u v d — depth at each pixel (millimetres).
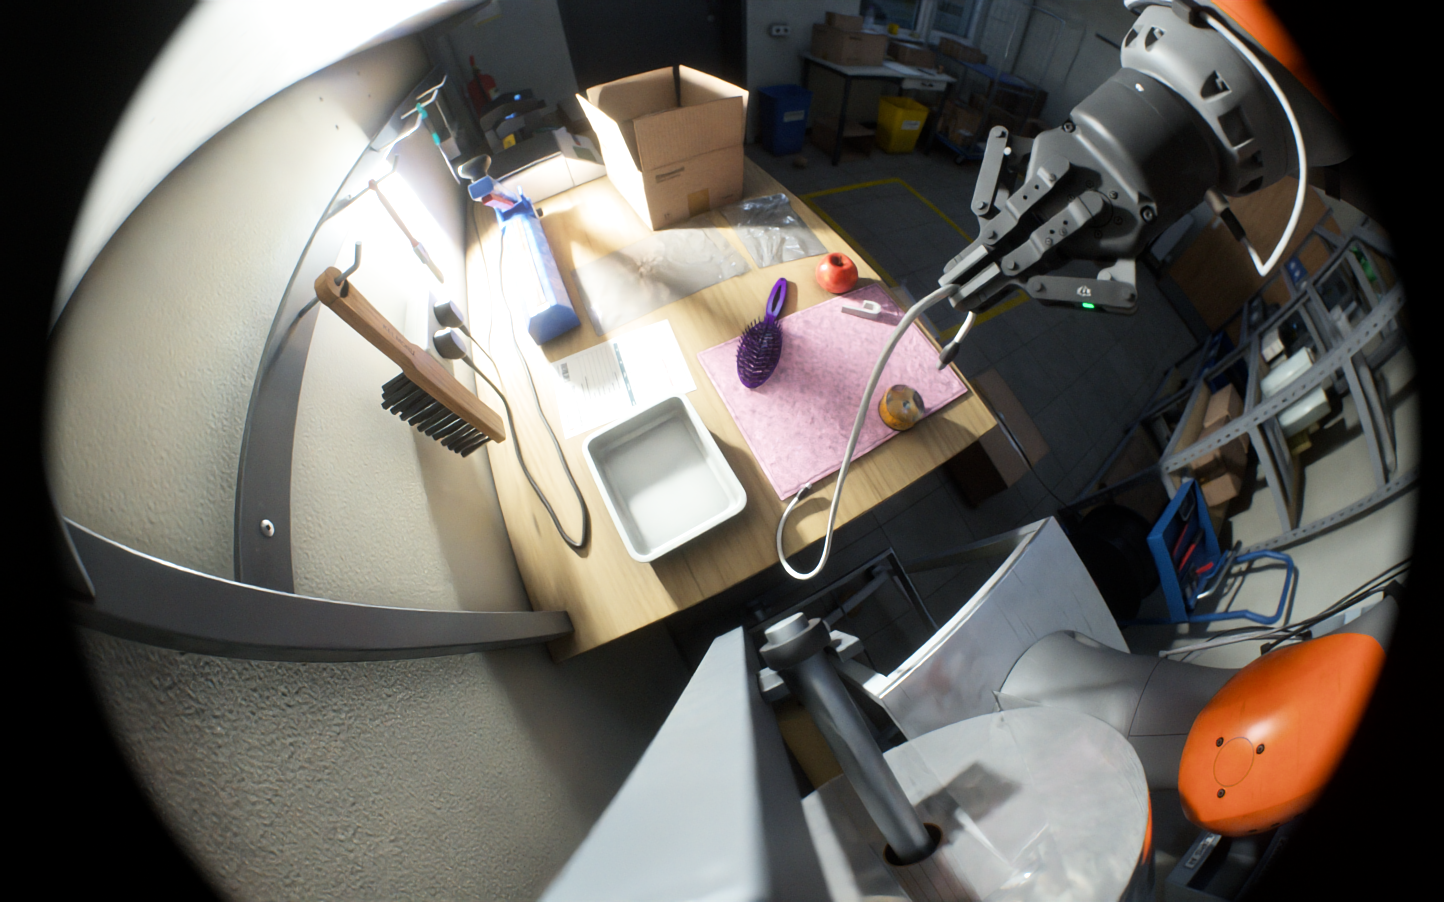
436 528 339
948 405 559
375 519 248
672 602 461
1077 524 1317
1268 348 457
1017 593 421
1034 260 145
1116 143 77
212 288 89
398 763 136
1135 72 51
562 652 434
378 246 360
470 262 732
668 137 550
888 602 1261
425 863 90
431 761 164
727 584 469
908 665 419
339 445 229
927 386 567
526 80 1371
